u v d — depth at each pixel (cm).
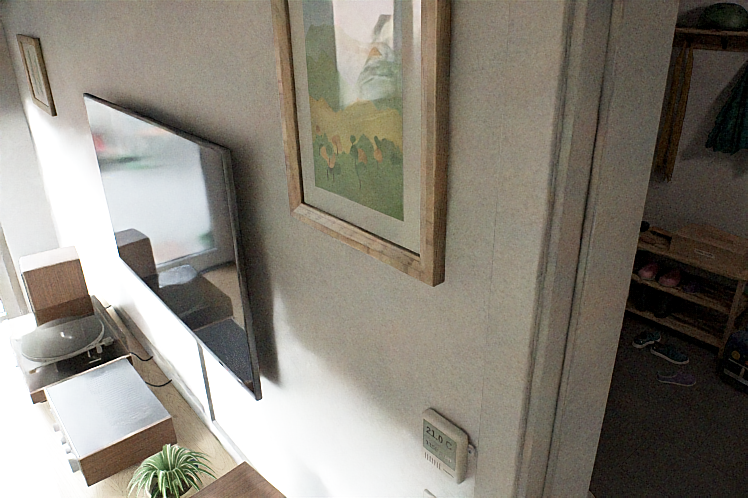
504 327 64.9
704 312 336.2
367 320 90.4
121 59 150.3
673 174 331.3
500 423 70.1
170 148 121.1
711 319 330.6
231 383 153.9
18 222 328.1
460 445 77.4
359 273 88.3
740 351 274.5
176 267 141.9
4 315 342.0
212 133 116.9
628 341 324.4
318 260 97.2
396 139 70.9
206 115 116.7
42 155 301.7
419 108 66.2
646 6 52.1
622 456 244.4
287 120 88.0
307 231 97.3
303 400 119.1
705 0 291.3
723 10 271.0
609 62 52.1
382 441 97.7
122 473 162.3
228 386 156.7
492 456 73.1
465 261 69.1
